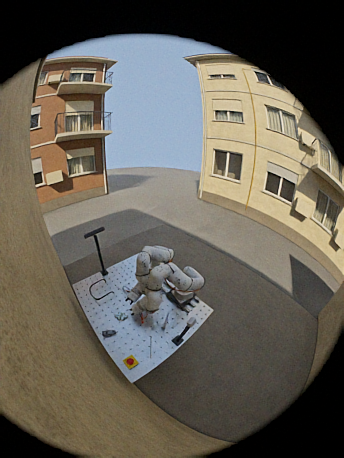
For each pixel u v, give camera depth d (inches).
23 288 8.35
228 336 48.87
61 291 29.91
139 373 21.84
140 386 34.59
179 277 24.82
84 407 3.73
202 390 29.60
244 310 58.99
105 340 28.28
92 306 36.52
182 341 27.39
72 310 31.00
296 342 26.38
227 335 49.45
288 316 44.36
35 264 15.97
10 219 9.86
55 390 3.31
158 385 34.71
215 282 79.06
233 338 47.25
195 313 34.13
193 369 39.03
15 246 9.83
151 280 26.16
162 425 8.07
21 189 17.87
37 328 7.10
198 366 39.79
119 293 40.83
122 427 3.53
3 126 4.25
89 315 33.96
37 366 3.81
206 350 45.51
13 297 5.91
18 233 11.96
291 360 19.30
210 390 28.58
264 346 37.09
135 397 17.22
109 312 35.22
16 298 6.29
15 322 4.65
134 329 31.43
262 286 70.42
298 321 36.93
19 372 2.18
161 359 24.33
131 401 12.60
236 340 45.88
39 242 26.60
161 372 39.70
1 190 7.59
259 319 51.44
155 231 134.06
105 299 38.83
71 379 5.97
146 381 36.51
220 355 41.81
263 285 70.95
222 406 19.30
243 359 36.27
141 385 34.98
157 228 139.33
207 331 53.50
